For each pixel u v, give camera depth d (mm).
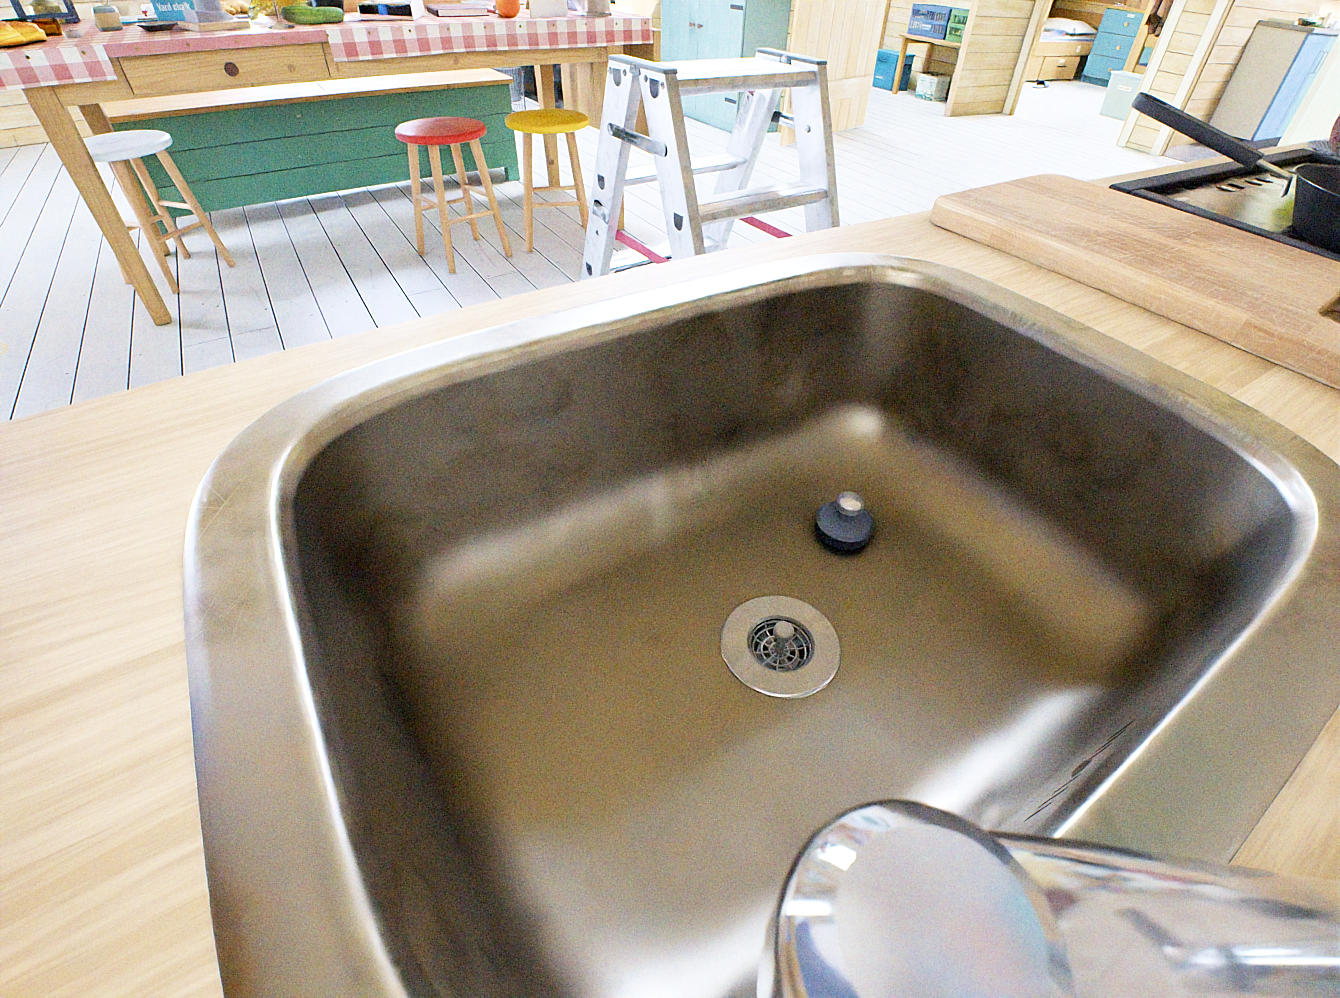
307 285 2129
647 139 1212
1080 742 306
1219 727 189
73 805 160
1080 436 387
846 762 327
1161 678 281
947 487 470
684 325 392
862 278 445
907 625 395
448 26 1803
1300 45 4113
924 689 362
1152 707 213
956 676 368
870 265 446
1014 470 432
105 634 200
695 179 3199
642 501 443
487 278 2213
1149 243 475
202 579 214
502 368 339
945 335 446
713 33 3750
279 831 156
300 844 154
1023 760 317
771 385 465
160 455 268
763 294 415
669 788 314
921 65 5564
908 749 333
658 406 416
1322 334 371
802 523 459
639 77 1163
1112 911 67
